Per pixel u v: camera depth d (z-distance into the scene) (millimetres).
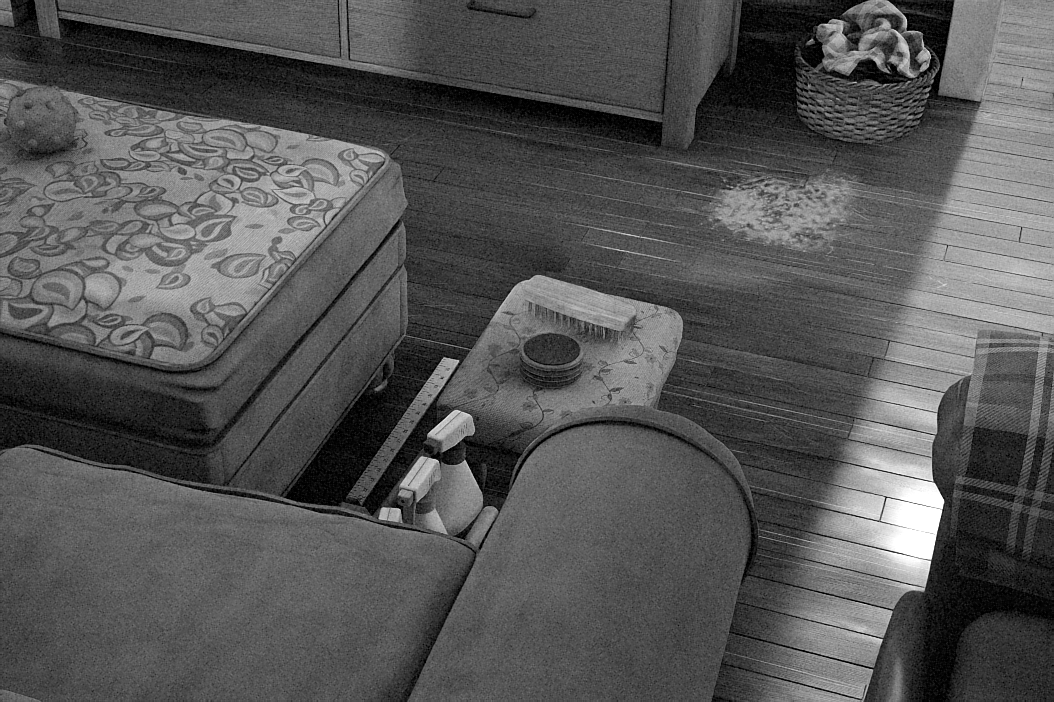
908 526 2374
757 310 2844
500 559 1409
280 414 2193
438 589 1641
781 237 3054
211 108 3446
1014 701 1501
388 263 2453
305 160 2367
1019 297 2897
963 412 1665
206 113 3426
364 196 2322
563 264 2957
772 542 2338
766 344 2756
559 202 3145
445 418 2107
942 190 3219
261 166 2339
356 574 1647
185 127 2437
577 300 2331
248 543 1685
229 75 3582
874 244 3040
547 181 3214
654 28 3223
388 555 1674
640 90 3305
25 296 2045
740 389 2647
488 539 1483
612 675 1282
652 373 2291
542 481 1485
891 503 2417
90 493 1748
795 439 2540
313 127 3384
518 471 1591
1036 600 1643
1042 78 3662
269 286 2106
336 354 2338
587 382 2245
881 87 3277
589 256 2982
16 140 2305
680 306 2849
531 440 2191
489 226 3064
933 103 3544
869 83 3283
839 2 3562
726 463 1520
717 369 2692
